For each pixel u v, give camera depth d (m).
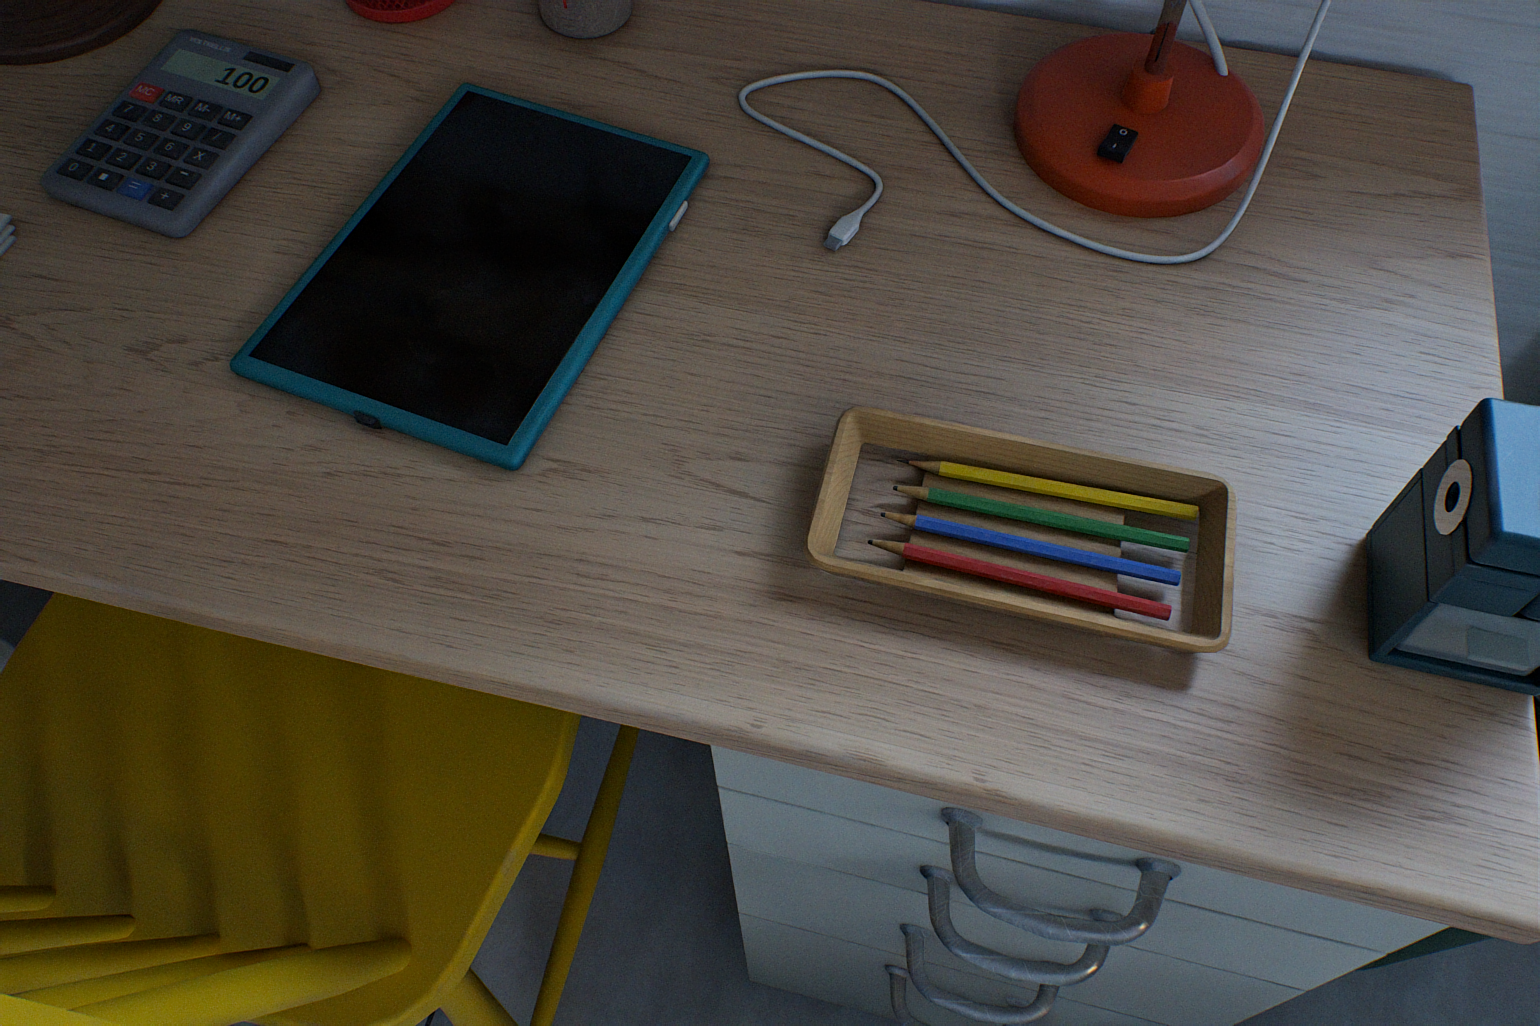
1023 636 0.542
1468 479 0.468
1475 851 0.490
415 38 0.770
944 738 0.515
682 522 0.574
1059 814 0.500
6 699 0.827
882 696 0.525
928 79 0.751
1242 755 0.512
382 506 0.578
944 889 0.655
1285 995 0.703
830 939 0.888
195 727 0.816
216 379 0.620
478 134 0.705
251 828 0.779
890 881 0.709
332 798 0.789
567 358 0.615
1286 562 0.563
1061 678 0.530
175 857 0.768
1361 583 0.557
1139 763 0.510
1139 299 0.652
